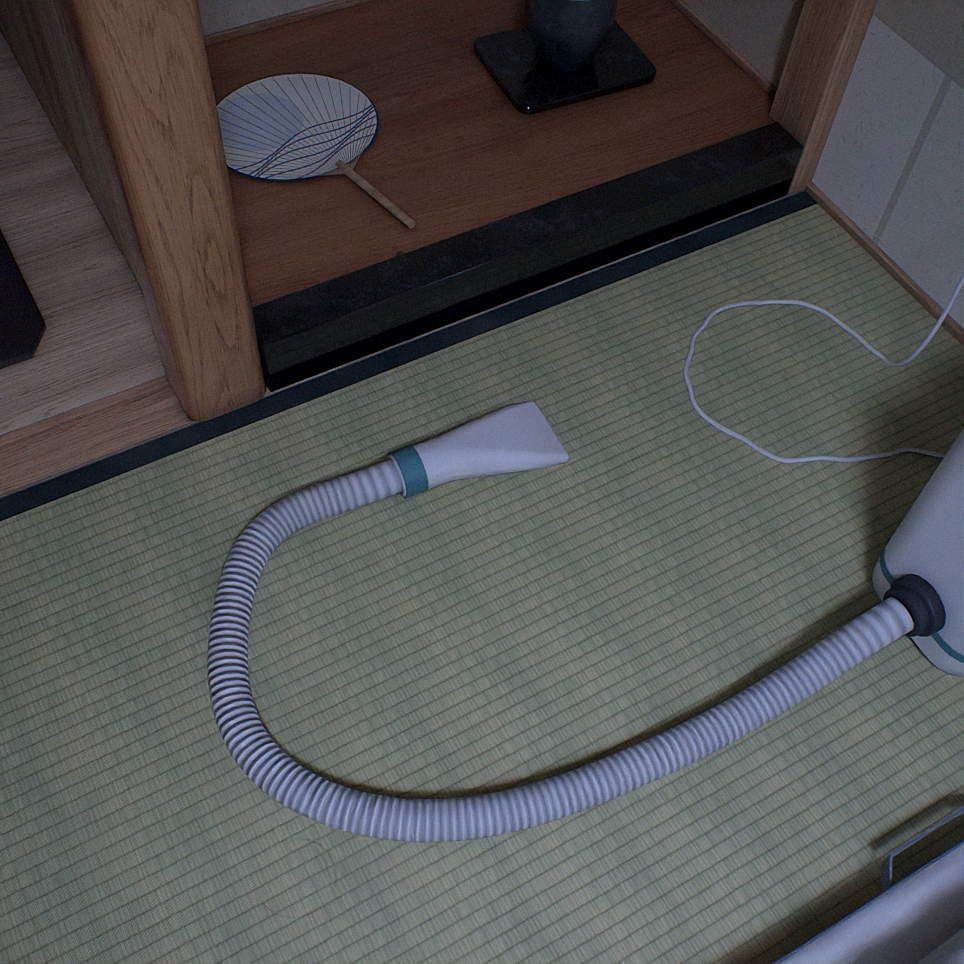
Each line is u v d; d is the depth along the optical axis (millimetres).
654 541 1296
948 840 1121
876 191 1532
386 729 1153
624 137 1556
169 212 1092
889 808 1136
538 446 1329
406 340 1439
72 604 1211
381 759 1135
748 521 1319
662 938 1054
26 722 1135
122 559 1244
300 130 1520
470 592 1246
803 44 1487
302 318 1335
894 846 1115
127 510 1279
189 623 1206
